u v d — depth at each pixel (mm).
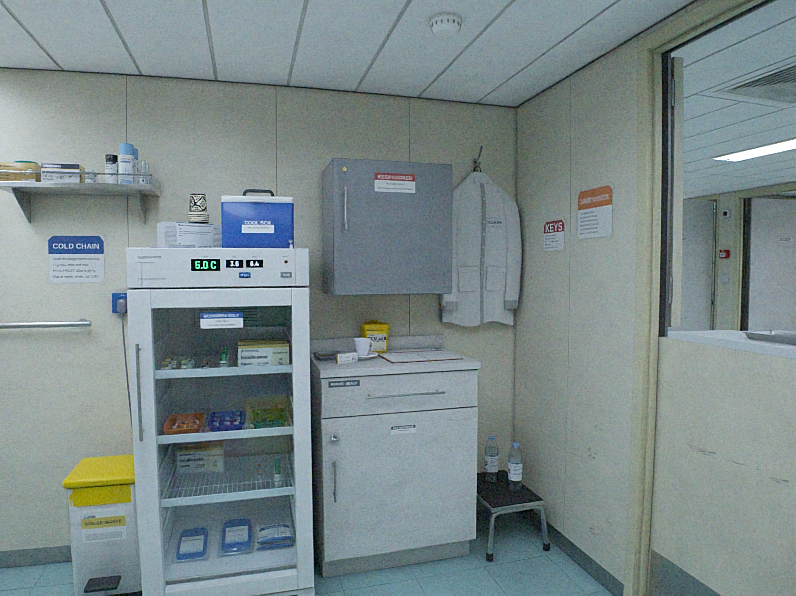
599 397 1982
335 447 1957
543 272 2354
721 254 5224
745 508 1430
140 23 1637
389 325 2436
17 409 2026
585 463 2070
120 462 1933
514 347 2622
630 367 1815
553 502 2295
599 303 1975
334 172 2010
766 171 4062
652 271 1738
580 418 2100
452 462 2093
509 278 2492
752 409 1412
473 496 2127
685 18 1529
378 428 1999
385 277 2088
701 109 2526
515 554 2205
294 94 2261
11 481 2031
